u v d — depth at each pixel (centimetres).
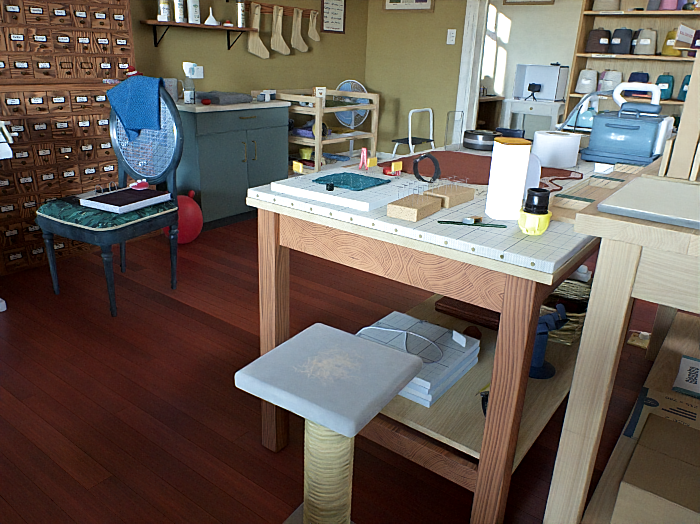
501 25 630.5
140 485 153.4
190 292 274.5
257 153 377.3
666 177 125.2
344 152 534.6
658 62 386.2
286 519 141.1
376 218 123.1
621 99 210.2
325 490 108.9
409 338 164.3
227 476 158.0
